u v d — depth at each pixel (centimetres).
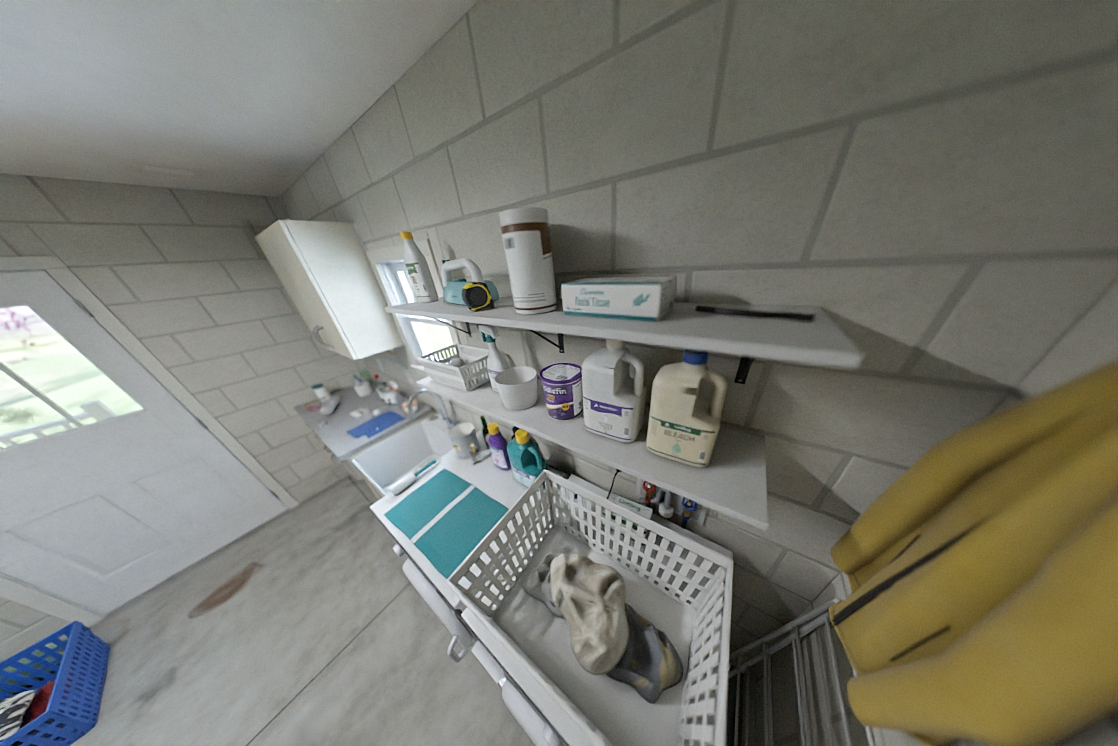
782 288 50.3
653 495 97.5
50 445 136.7
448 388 104.4
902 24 32.4
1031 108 30.4
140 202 142.5
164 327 156.7
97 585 156.8
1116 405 24.8
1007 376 39.9
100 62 64.9
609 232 64.1
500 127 67.8
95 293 137.8
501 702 117.3
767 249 49.0
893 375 47.1
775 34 38.0
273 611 156.6
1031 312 36.3
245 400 190.0
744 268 52.4
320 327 156.5
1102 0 26.2
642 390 62.8
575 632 60.2
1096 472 23.5
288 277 149.6
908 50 32.9
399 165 96.5
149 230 146.3
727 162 46.8
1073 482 24.5
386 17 59.7
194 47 63.0
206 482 183.5
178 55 64.8
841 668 60.7
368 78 78.1
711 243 53.5
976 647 28.2
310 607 157.0
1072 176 30.8
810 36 36.4
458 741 108.6
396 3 56.8
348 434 169.0
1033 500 26.5
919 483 41.0
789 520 71.4
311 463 230.4
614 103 52.2
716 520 86.6
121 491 156.7
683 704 55.7
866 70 35.2
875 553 49.9
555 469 119.7
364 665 131.9
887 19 32.8
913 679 33.7
